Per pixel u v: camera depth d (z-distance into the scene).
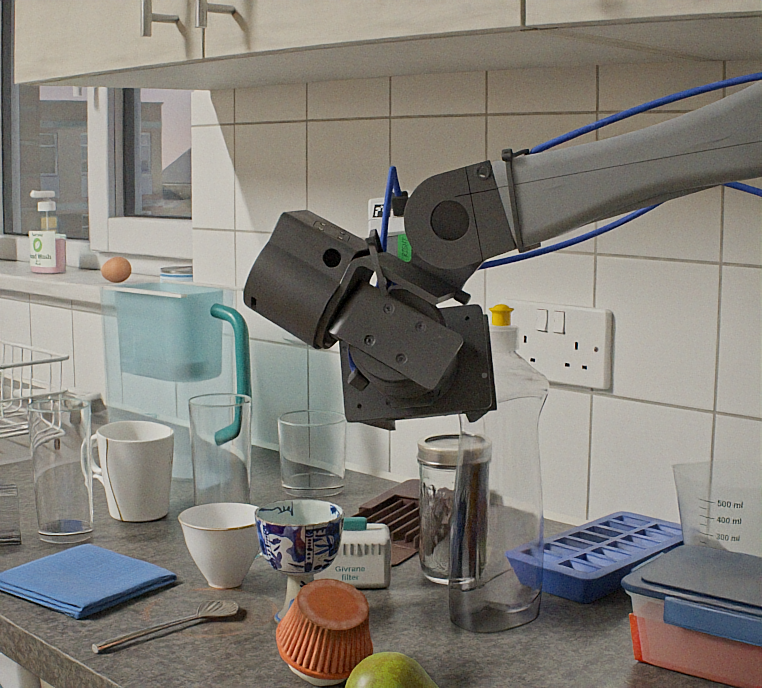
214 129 1.653
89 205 2.138
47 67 1.366
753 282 1.110
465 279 0.751
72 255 2.197
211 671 0.901
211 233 1.681
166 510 1.307
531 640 0.966
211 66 1.238
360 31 1.002
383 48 1.057
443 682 0.885
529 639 0.968
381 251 0.764
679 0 0.788
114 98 2.046
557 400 1.289
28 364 1.604
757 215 1.099
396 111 1.409
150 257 2.017
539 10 0.871
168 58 1.196
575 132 0.721
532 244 0.681
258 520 0.976
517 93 1.282
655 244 1.183
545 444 1.307
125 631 0.976
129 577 1.081
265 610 1.033
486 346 0.814
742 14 0.766
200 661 0.919
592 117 1.218
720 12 0.768
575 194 0.662
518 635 0.977
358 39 1.005
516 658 0.929
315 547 0.966
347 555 1.079
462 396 0.804
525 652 0.941
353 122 1.461
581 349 1.249
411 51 1.086
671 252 1.171
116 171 2.065
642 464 1.220
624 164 0.651
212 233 1.679
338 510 1.012
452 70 1.310
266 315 0.744
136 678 0.883
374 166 1.444
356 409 0.812
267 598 1.063
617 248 1.215
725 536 1.018
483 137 1.322
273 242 0.733
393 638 0.972
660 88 1.157
